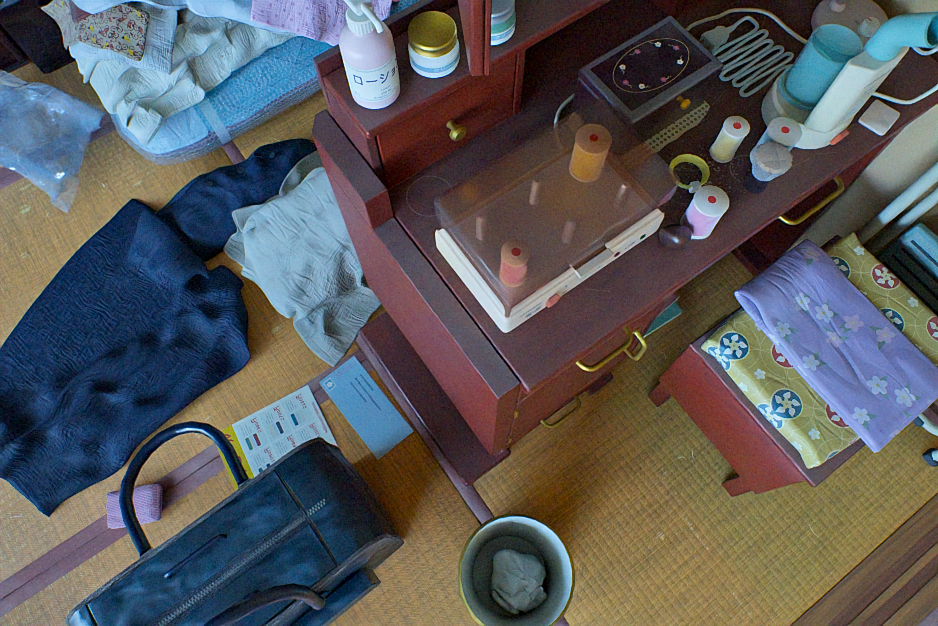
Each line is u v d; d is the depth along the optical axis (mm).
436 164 872
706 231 813
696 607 1222
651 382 1382
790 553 1256
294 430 1344
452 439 1308
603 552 1258
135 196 1550
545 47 943
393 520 1281
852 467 1314
